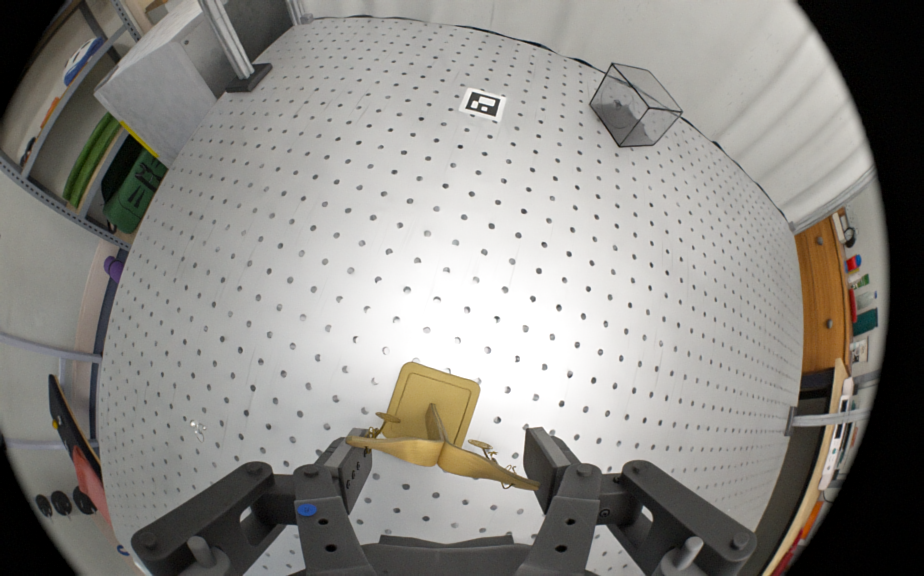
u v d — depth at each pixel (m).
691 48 0.191
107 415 0.182
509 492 0.190
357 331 0.224
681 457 0.187
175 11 0.282
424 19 0.340
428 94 0.290
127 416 0.187
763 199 0.283
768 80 0.116
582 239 0.246
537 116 0.284
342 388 0.212
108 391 0.192
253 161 0.268
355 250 0.241
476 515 0.185
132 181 0.814
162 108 0.349
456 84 0.296
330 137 0.273
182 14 0.245
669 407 0.203
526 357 0.219
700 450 0.186
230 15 0.284
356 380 0.214
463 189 0.256
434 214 0.249
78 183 0.490
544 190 0.258
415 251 0.241
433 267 0.237
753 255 0.249
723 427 0.190
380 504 0.187
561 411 0.207
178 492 0.171
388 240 0.243
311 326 0.224
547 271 0.237
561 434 0.202
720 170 0.286
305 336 0.222
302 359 0.217
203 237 0.245
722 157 0.296
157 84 0.279
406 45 0.325
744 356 0.211
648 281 0.236
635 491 0.052
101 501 0.276
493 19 0.316
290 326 0.224
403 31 0.334
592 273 0.237
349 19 0.352
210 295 0.229
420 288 0.233
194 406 0.201
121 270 0.882
